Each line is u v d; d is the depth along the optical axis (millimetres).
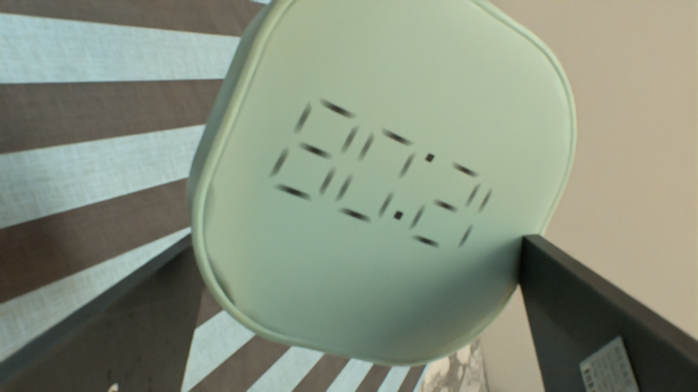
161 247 234
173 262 99
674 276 645
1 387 52
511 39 101
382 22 89
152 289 89
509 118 105
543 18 633
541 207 115
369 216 98
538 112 108
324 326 100
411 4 90
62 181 194
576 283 87
